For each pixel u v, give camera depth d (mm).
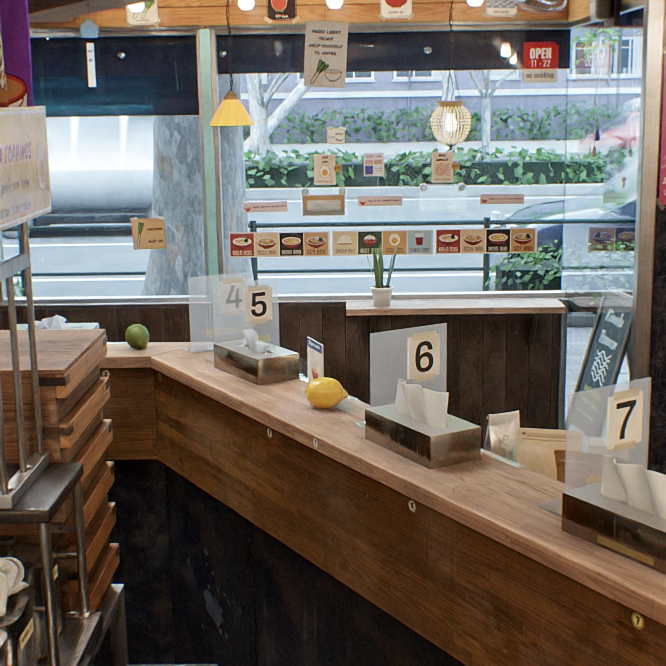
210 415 3012
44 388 2067
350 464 2389
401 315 5167
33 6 4396
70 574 2141
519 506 2056
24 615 1747
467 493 2128
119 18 4916
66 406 2146
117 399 3347
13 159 1849
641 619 1719
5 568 1760
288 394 2856
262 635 2967
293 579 2774
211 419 3010
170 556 3472
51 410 2075
